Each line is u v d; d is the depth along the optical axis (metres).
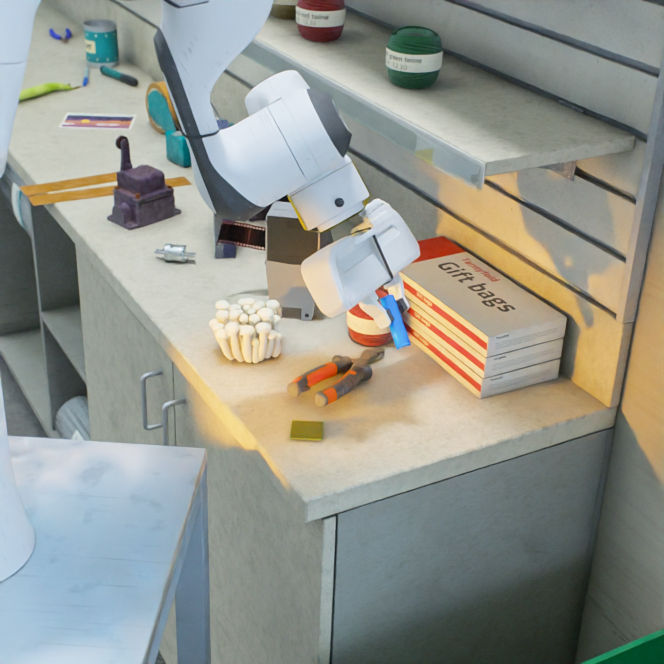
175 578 1.188
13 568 1.132
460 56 1.624
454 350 1.513
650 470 1.452
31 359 3.010
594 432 1.480
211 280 1.768
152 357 1.773
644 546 1.493
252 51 1.696
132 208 1.929
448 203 1.707
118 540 1.184
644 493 1.471
